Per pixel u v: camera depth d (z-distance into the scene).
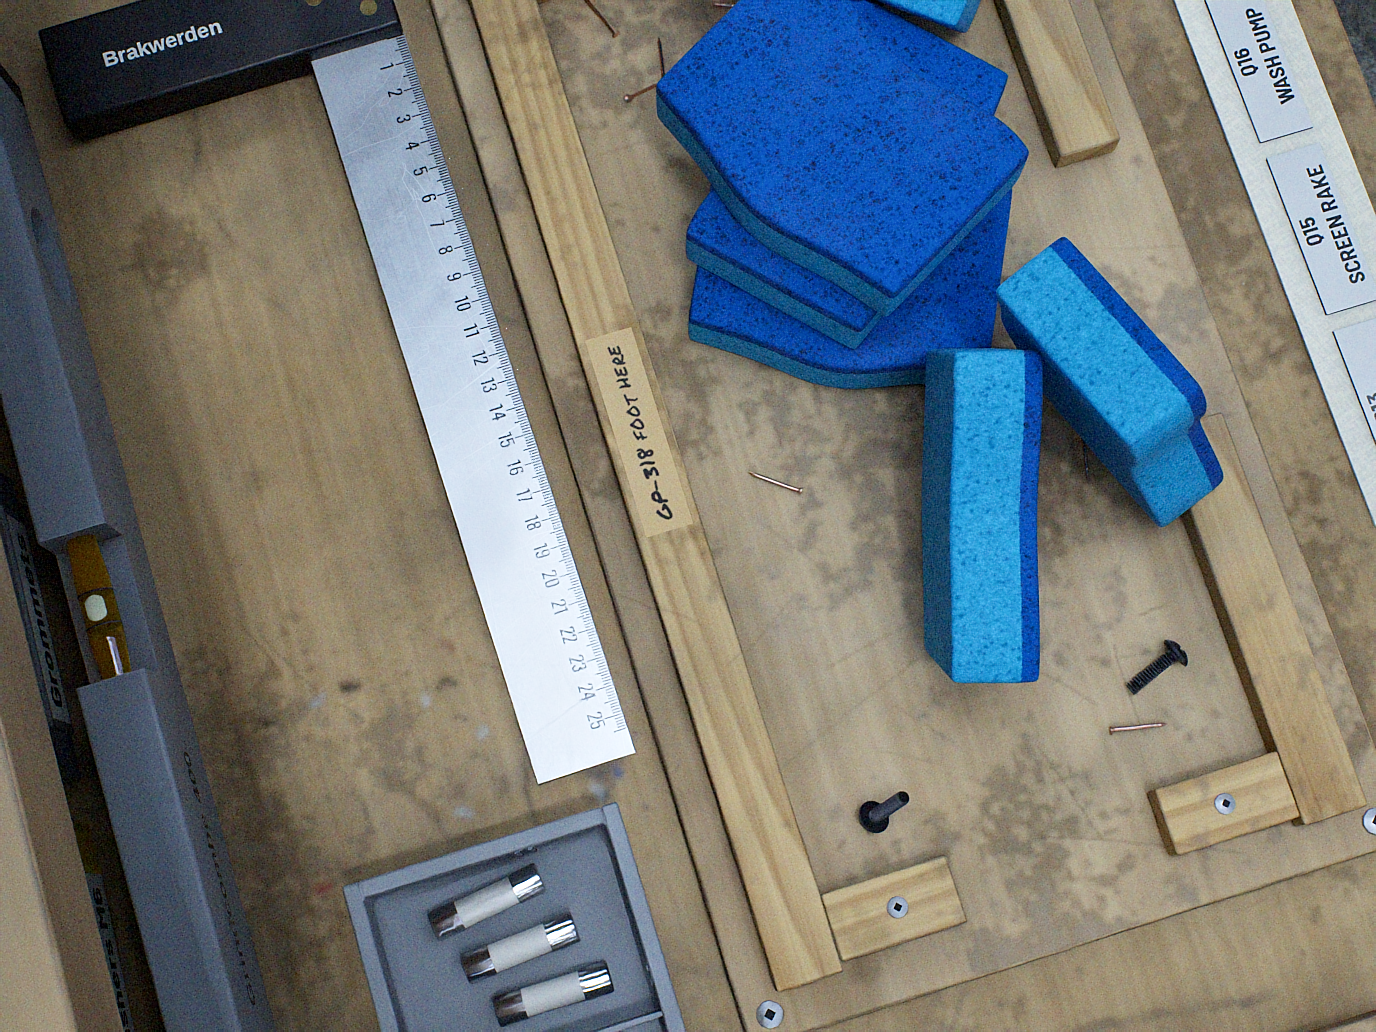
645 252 0.705
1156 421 0.582
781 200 0.625
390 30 0.716
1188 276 0.705
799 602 0.682
